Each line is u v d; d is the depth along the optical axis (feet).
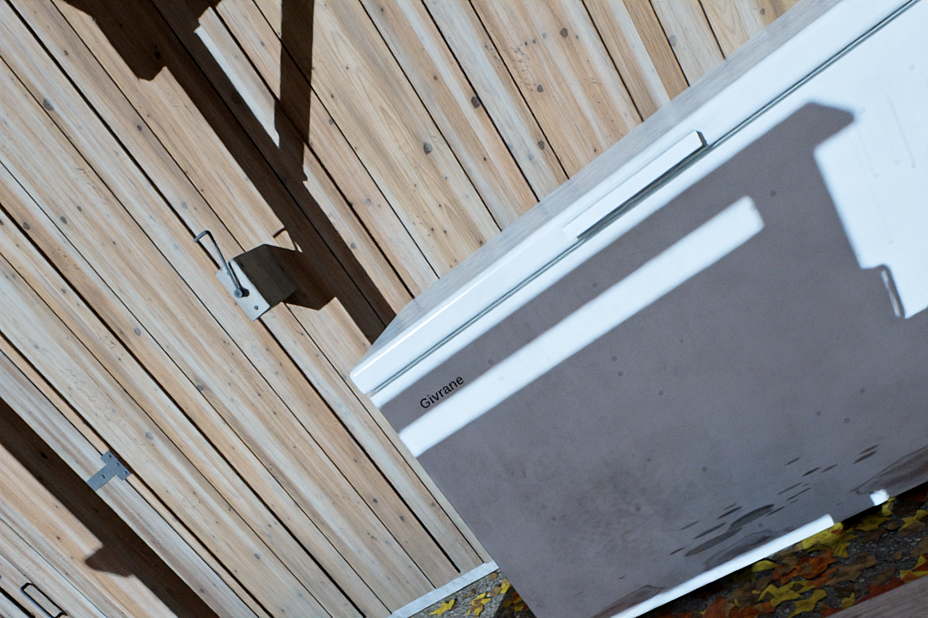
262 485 8.116
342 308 6.949
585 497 5.194
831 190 4.003
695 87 4.982
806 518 5.056
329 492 8.051
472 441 5.079
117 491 8.417
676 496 5.097
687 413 4.773
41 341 7.541
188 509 8.420
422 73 5.857
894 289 4.222
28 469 4.204
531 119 5.926
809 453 4.807
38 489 4.251
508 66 5.756
